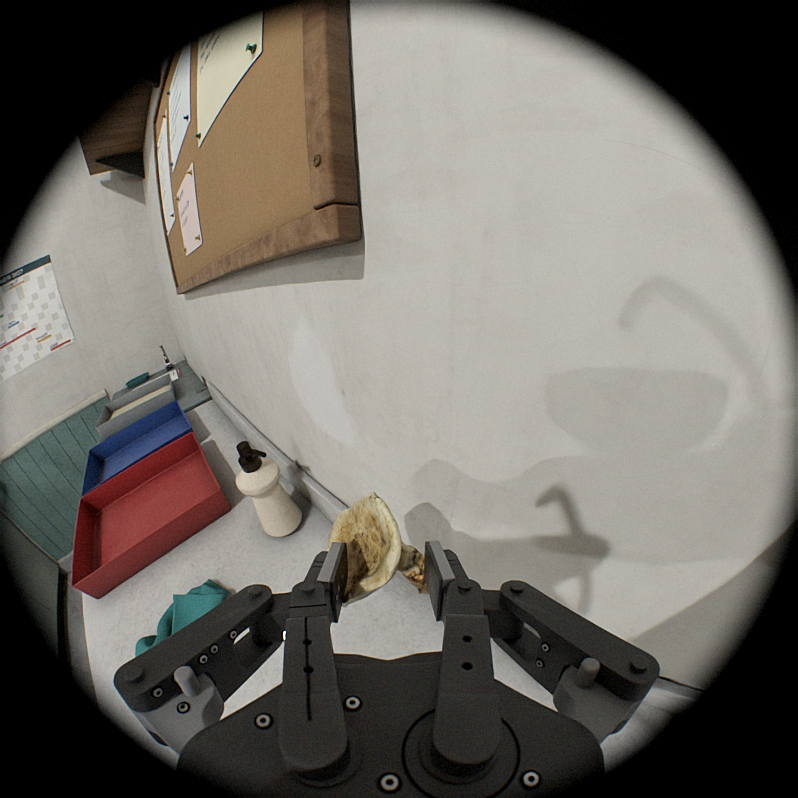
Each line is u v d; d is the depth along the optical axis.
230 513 0.410
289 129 0.105
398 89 0.072
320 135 0.090
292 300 0.212
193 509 0.350
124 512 0.376
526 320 0.101
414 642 0.242
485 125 0.066
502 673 0.196
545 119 0.052
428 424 0.172
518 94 0.051
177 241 0.397
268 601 0.068
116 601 0.223
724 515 0.060
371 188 0.114
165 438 0.609
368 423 0.219
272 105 0.100
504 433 0.136
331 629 0.257
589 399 0.097
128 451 0.556
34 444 0.629
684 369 0.063
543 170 0.065
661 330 0.065
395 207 0.112
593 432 0.101
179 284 0.527
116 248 0.779
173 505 0.410
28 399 0.579
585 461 0.109
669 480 0.079
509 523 0.163
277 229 0.148
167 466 0.498
